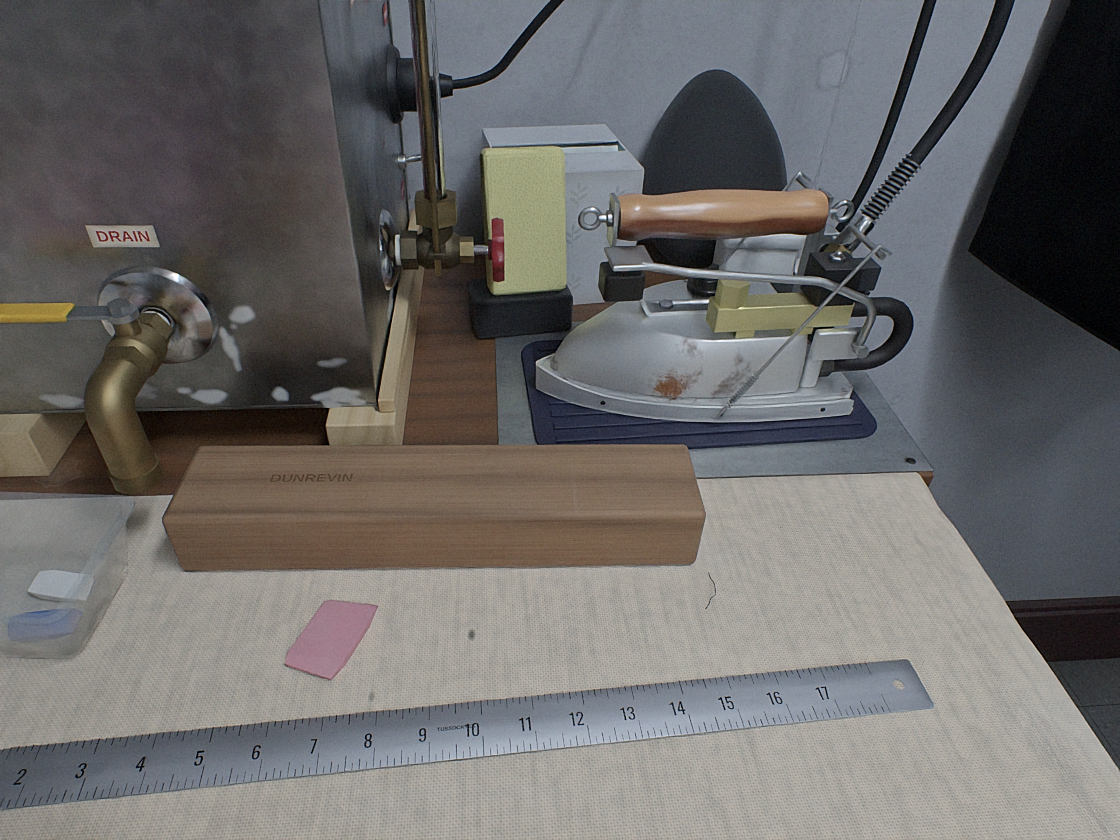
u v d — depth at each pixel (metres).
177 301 0.437
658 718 0.366
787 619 0.418
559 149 0.584
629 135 0.755
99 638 0.392
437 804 0.332
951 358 0.969
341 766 0.342
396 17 0.671
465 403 0.574
